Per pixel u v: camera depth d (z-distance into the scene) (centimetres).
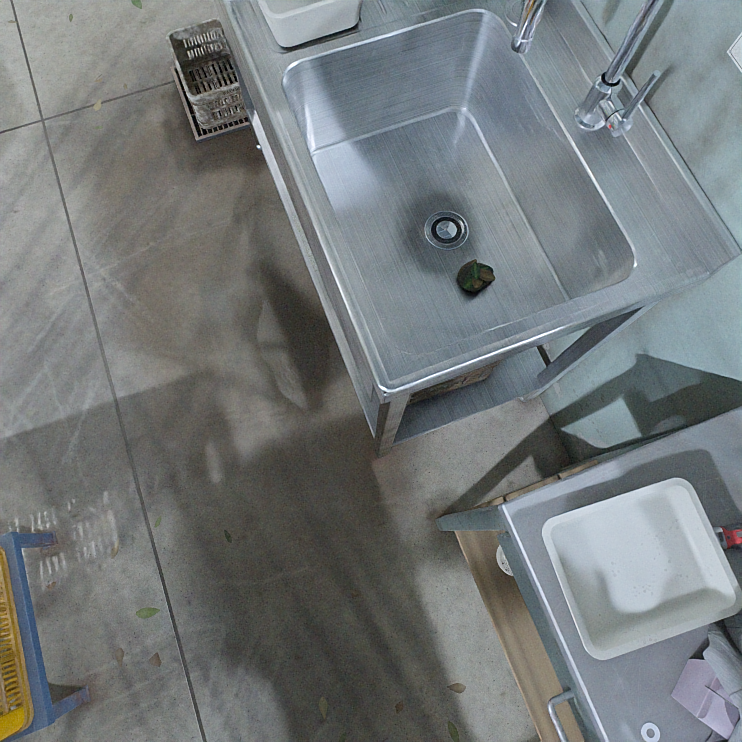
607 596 71.8
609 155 89.5
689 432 78.5
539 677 121.3
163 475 159.1
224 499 157.2
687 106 78.5
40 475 158.9
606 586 72.2
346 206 112.0
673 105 80.8
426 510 156.6
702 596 71.8
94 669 144.6
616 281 88.7
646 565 72.9
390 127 117.3
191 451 161.1
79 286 176.0
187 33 186.3
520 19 66.2
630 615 71.2
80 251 179.6
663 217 86.3
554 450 161.7
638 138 87.6
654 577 72.5
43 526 154.9
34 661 127.1
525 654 122.6
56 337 171.0
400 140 116.6
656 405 110.8
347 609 149.1
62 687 143.4
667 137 83.3
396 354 79.6
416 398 141.6
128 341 170.8
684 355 97.5
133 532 154.5
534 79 94.1
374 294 106.4
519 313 105.4
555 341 143.3
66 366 168.3
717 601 70.6
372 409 144.5
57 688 143.3
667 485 72.6
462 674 144.7
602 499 75.7
